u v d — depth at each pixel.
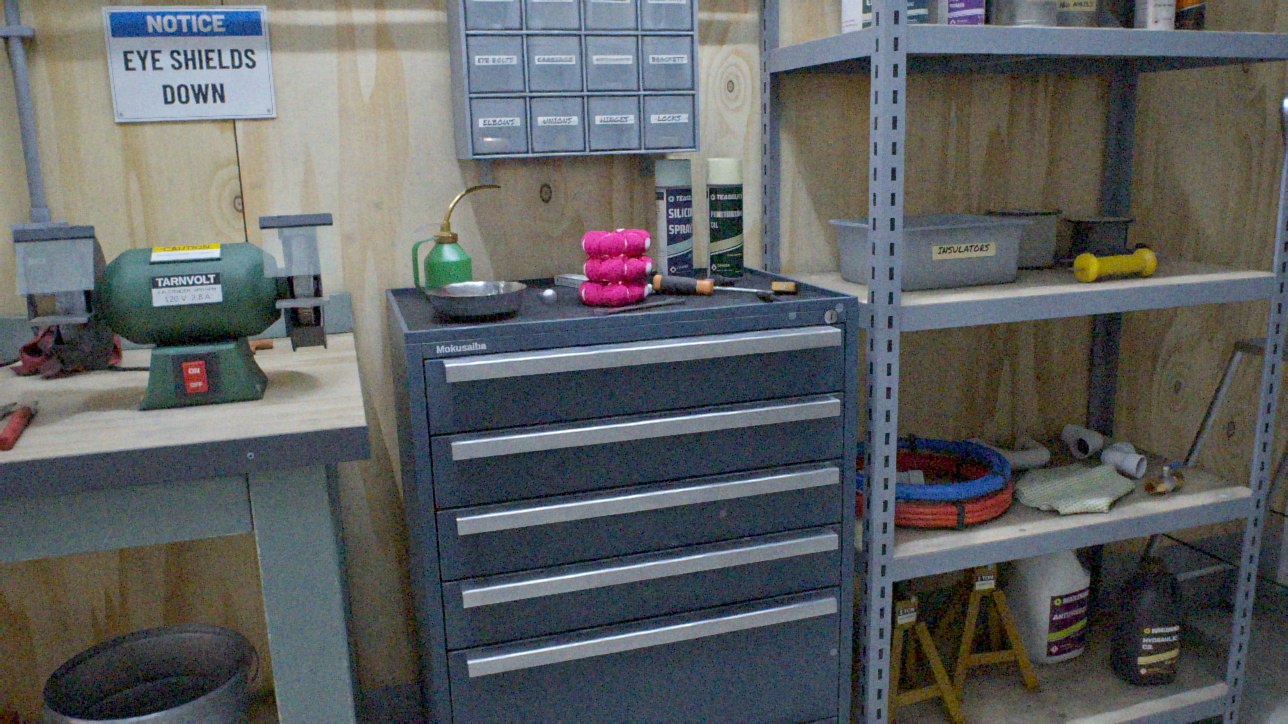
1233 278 1.759
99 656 1.474
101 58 1.566
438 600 1.417
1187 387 2.373
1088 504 1.808
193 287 1.230
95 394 1.332
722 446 1.503
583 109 1.661
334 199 1.714
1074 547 1.766
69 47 1.549
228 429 1.142
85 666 1.453
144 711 1.521
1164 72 2.174
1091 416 2.283
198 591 1.776
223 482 1.149
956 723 1.902
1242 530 2.526
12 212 1.571
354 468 1.816
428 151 1.745
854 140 1.983
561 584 1.432
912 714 1.947
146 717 1.281
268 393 1.310
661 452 1.475
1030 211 1.949
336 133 1.694
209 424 1.166
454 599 1.424
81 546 1.116
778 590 1.583
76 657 1.446
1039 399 2.246
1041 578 2.077
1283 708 2.082
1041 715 1.925
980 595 2.007
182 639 1.536
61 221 1.570
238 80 1.628
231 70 1.622
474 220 1.792
